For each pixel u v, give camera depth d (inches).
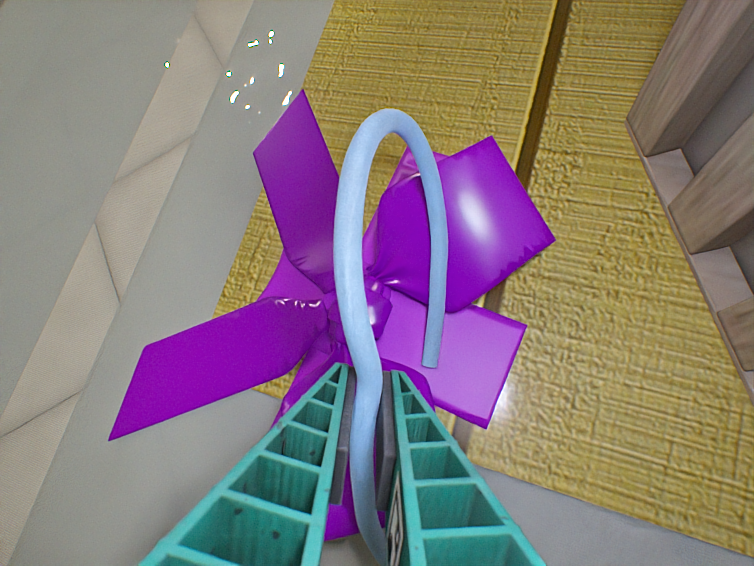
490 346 6.07
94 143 9.04
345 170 3.39
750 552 4.87
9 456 7.33
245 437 6.58
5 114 9.90
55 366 7.66
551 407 5.71
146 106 9.03
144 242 8.03
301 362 6.60
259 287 7.12
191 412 6.88
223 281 7.44
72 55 10.00
